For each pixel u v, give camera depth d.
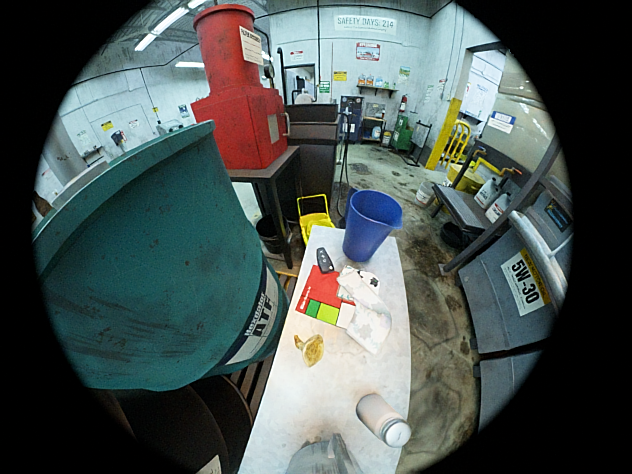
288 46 2.324
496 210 0.702
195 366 0.152
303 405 0.160
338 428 0.127
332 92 3.046
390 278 0.319
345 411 0.148
